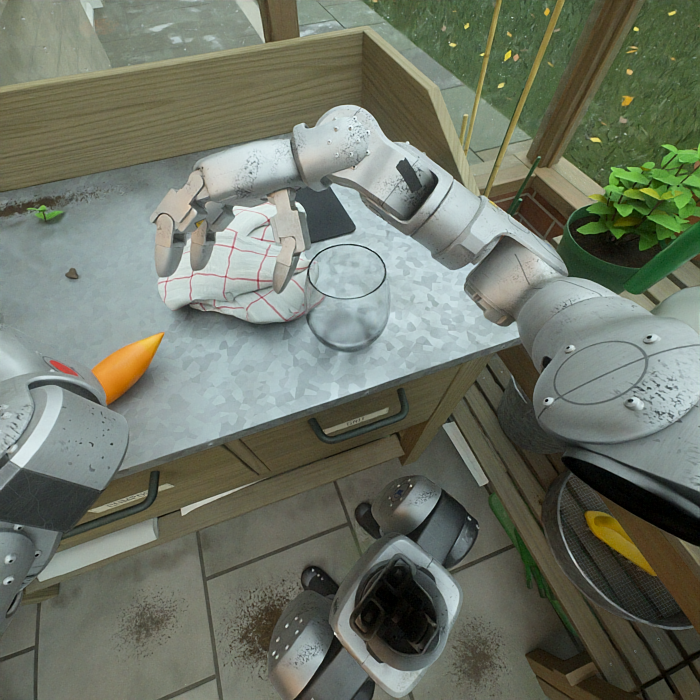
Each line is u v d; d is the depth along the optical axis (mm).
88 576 1064
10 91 525
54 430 154
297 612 485
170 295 438
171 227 304
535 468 932
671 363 139
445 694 907
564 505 881
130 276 511
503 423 966
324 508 1143
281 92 640
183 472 531
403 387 544
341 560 1066
